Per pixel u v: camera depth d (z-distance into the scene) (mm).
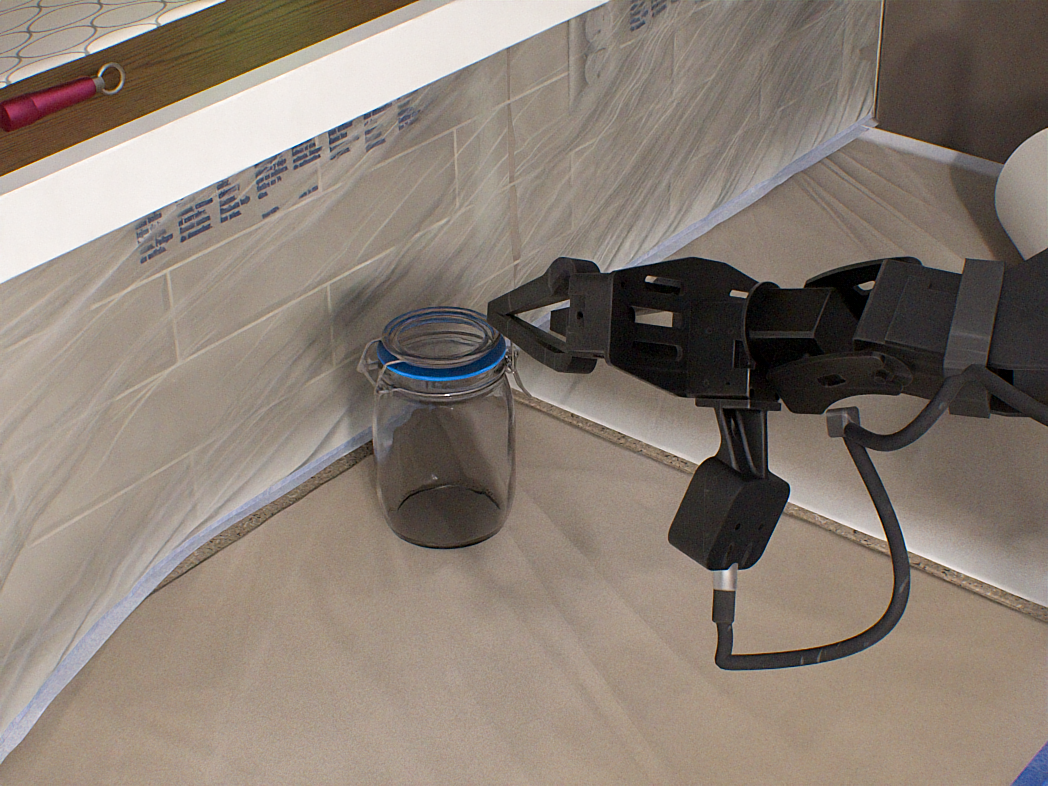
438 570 1423
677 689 1305
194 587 1412
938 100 2235
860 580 1406
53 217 851
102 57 966
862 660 1327
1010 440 1563
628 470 1535
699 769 1236
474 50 1048
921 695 1294
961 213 1922
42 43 979
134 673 1328
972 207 1933
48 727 1281
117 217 882
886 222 1907
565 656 1336
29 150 869
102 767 1247
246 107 924
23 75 943
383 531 1467
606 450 1561
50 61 958
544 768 1240
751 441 873
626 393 1636
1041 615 1367
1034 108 2488
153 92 925
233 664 1335
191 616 1383
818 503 1491
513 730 1272
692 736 1264
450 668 1328
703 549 861
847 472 1527
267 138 943
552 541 1453
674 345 879
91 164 859
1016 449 1551
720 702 1292
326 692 1308
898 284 822
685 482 1519
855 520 1471
